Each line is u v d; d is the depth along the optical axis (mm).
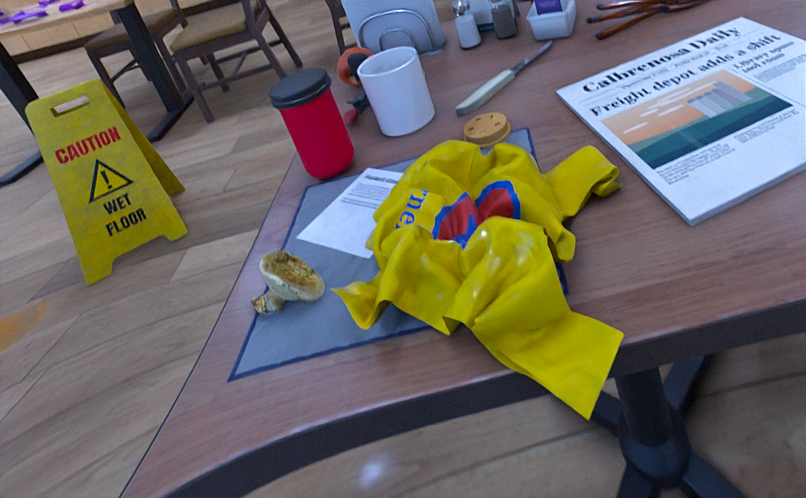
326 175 678
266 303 494
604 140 612
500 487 1007
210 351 481
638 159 561
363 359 433
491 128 668
